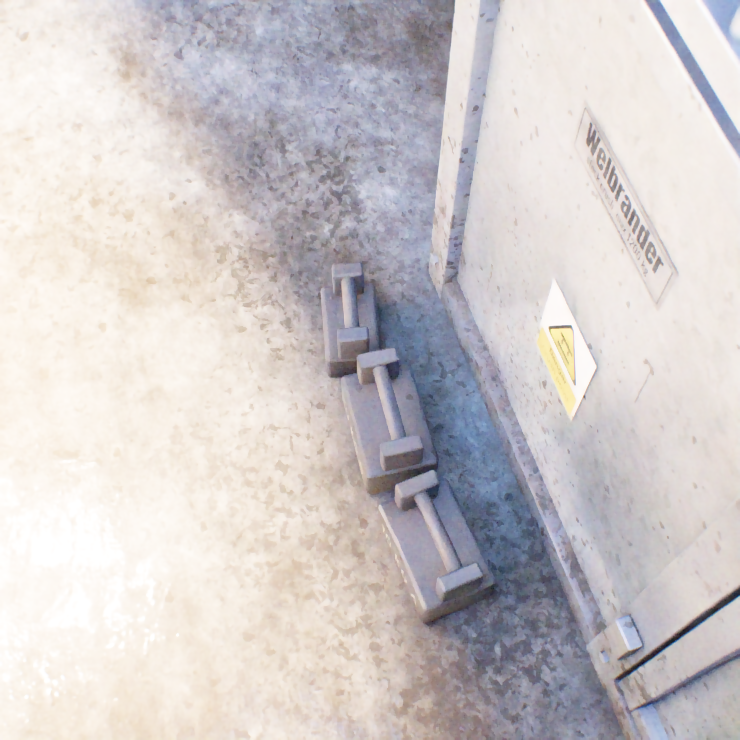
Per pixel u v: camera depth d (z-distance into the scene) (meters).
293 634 1.519
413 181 1.846
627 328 1.071
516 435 1.583
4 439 1.648
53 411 1.667
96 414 1.665
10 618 1.531
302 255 1.784
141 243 1.796
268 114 1.909
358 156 1.869
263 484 1.615
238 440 1.645
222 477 1.620
